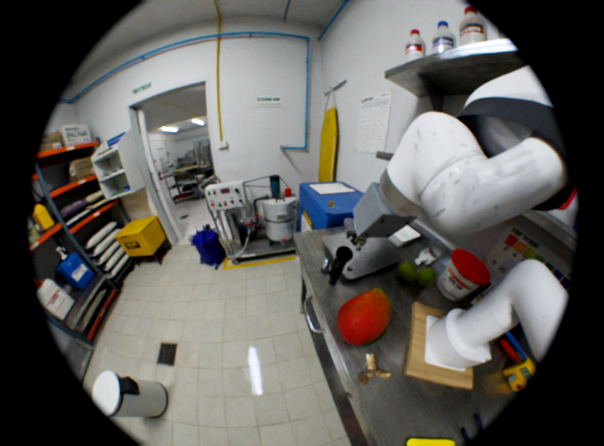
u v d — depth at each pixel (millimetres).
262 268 1452
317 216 780
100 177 610
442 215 75
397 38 268
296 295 1188
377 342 230
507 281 76
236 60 764
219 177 1400
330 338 261
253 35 631
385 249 475
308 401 464
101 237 686
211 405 347
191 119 3726
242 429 264
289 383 565
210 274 1306
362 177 927
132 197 1063
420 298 309
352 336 200
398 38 264
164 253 1445
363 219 204
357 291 358
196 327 799
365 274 382
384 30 287
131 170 828
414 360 164
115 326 467
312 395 498
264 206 1352
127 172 775
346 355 214
